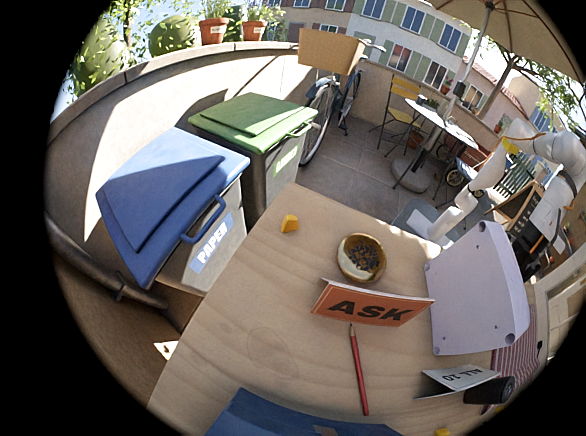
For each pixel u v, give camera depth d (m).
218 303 0.156
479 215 1.623
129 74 0.187
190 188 0.306
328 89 1.113
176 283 0.267
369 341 0.162
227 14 1.125
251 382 0.097
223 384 0.082
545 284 0.275
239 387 0.086
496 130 1.695
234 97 0.699
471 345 0.095
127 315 0.188
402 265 0.253
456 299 0.159
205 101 0.591
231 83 0.682
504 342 0.055
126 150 0.303
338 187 1.370
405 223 0.860
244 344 0.131
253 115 0.567
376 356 0.146
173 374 0.059
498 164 0.394
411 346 0.156
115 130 0.232
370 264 0.231
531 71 0.955
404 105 2.154
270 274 0.204
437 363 0.130
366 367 0.134
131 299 0.290
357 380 0.120
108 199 0.190
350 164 1.620
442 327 0.157
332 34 0.661
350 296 0.150
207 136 0.543
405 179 1.547
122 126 0.255
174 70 0.359
